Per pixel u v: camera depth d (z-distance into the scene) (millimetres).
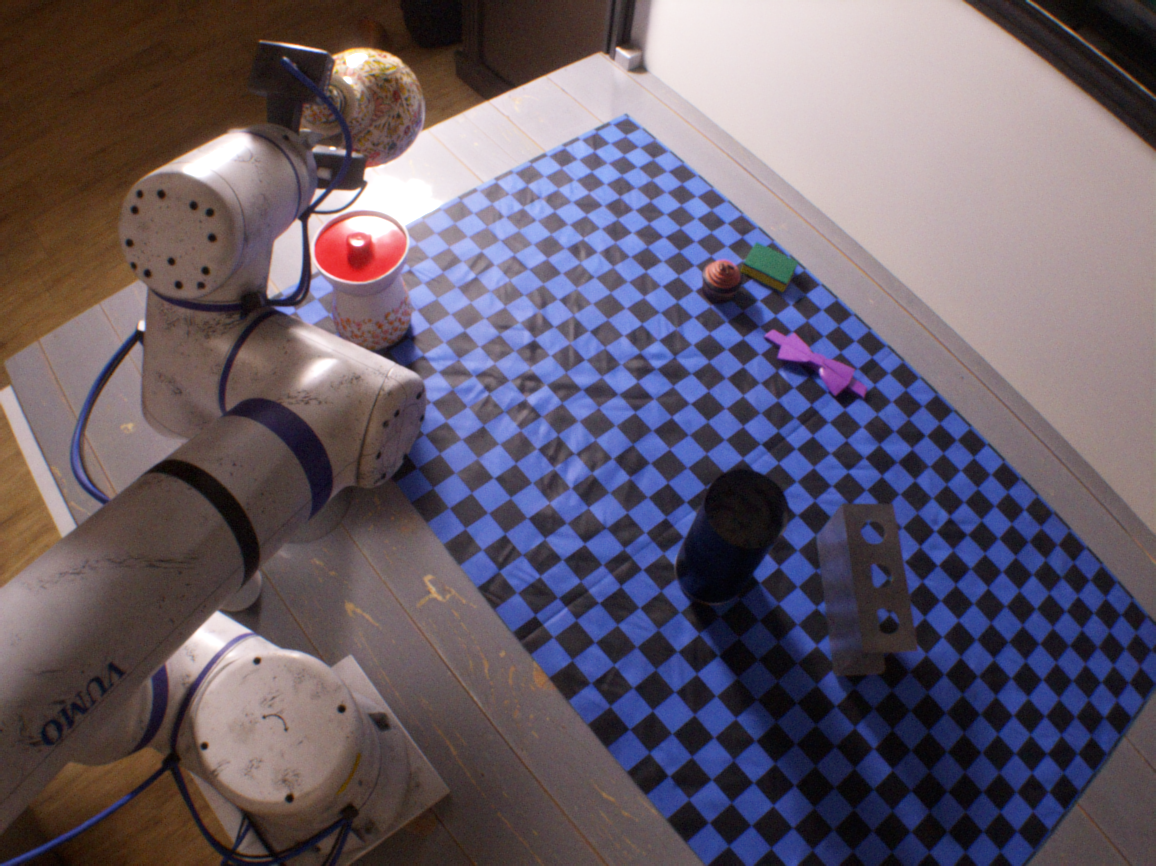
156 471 531
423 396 702
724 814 1028
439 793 1010
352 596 1136
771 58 1415
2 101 2700
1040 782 1058
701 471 1259
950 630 1162
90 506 1166
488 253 1428
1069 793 1051
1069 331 1218
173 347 672
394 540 1178
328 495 627
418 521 1194
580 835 1008
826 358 1373
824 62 1328
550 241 1450
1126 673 1139
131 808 1668
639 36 1653
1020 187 1157
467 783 1030
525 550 1183
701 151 1586
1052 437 1334
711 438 1287
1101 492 1290
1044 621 1175
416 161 1525
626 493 1234
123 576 460
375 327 1263
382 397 650
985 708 1108
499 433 1267
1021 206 1174
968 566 1212
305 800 738
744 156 1589
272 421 590
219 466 543
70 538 471
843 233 1512
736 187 1546
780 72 1418
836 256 1483
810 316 1412
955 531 1238
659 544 1200
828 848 1012
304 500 592
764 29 1388
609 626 1139
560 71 1675
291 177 692
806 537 1219
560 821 1015
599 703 1089
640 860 997
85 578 446
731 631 1146
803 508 1241
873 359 1379
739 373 1346
